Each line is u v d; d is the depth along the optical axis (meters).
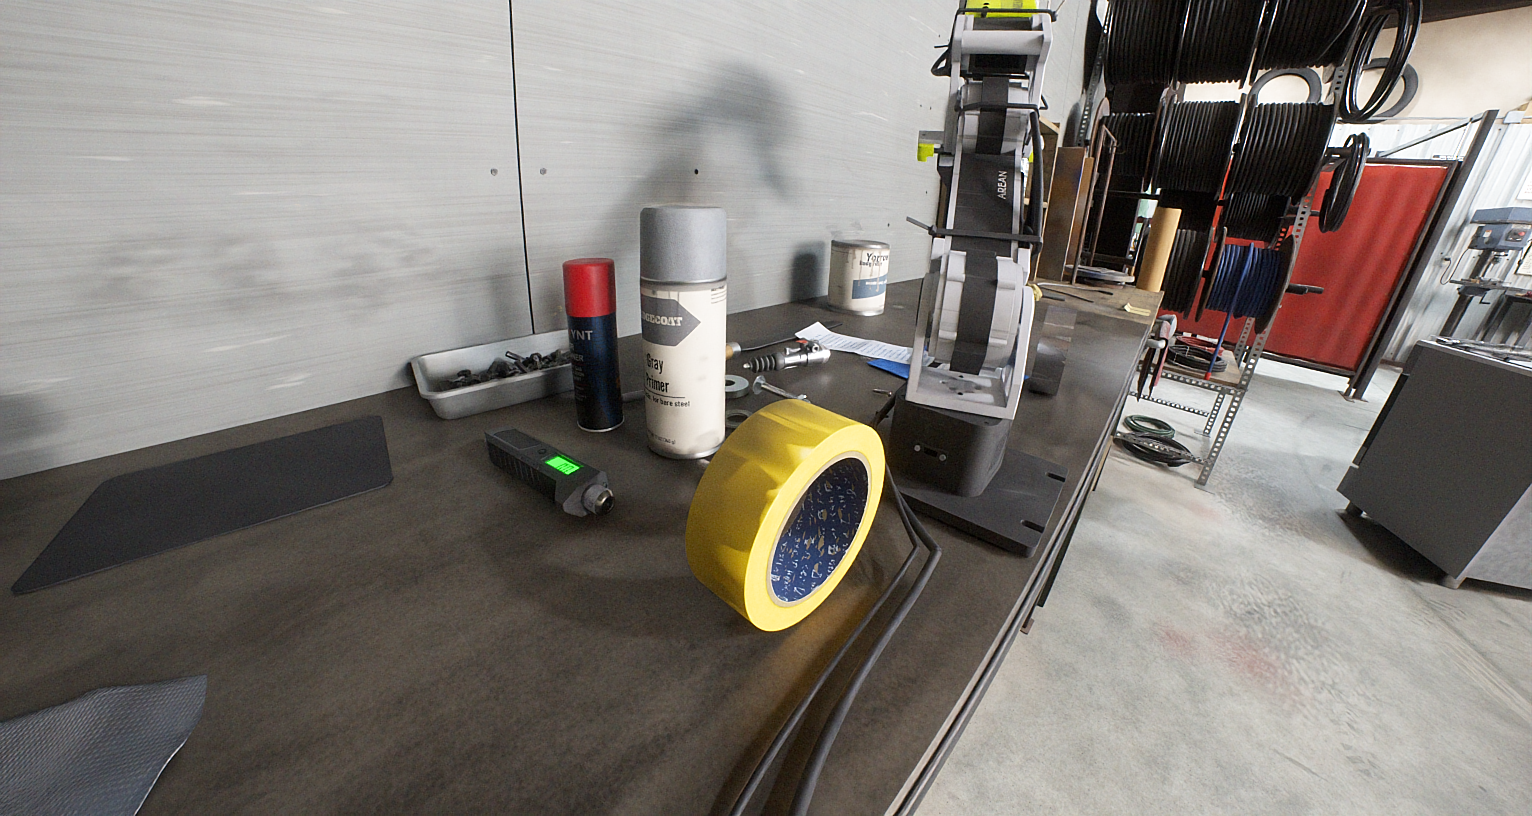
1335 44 1.496
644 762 0.166
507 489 0.330
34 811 0.116
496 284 0.538
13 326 0.267
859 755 0.172
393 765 0.153
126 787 0.128
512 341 0.550
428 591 0.235
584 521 0.305
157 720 0.151
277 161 0.357
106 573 0.214
